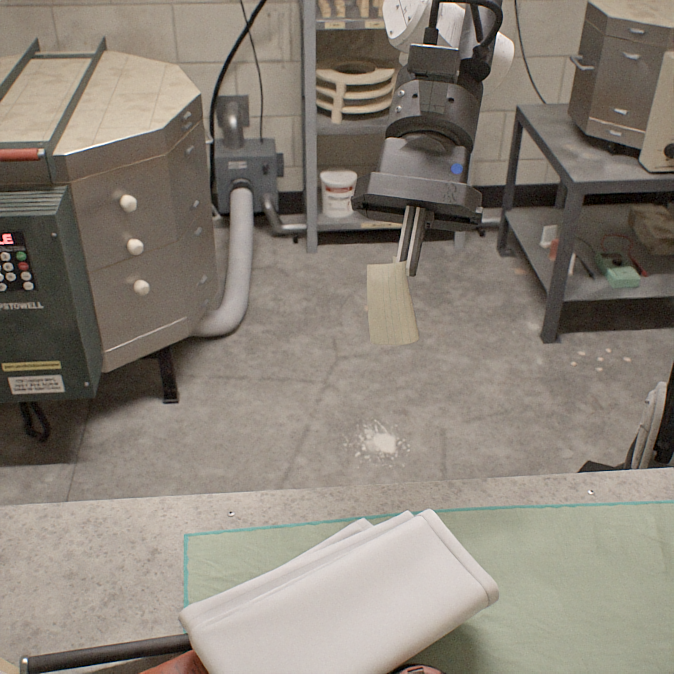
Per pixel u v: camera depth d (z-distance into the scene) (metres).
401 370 2.412
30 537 0.794
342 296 2.740
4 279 1.727
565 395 2.323
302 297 2.733
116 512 0.821
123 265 1.956
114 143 1.794
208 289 2.301
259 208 3.019
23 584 0.749
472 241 3.058
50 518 0.814
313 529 0.804
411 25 0.786
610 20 2.169
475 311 2.672
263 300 2.717
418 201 0.750
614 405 2.289
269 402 2.289
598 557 0.778
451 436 2.180
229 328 2.516
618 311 2.678
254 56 2.738
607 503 0.835
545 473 2.070
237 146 2.926
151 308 2.072
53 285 1.746
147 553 0.779
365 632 0.633
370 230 3.057
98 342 2.002
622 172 2.253
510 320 2.631
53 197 1.715
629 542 0.794
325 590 0.653
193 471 2.066
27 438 2.161
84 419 2.224
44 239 1.681
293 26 2.813
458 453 2.127
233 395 2.312
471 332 2.574
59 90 2.053
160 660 0.687
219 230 3.114
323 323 2.609
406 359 2.457
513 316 2.650
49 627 0.713
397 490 0.849
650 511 0.827
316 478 2.049
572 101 2.449
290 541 0.792
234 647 0.615
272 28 2.811
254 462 2.094
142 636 0.706
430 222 0.762
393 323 0.764
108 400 2.291
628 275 2.483
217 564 0.768
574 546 0.789
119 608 0.729
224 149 2.936
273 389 2.336
